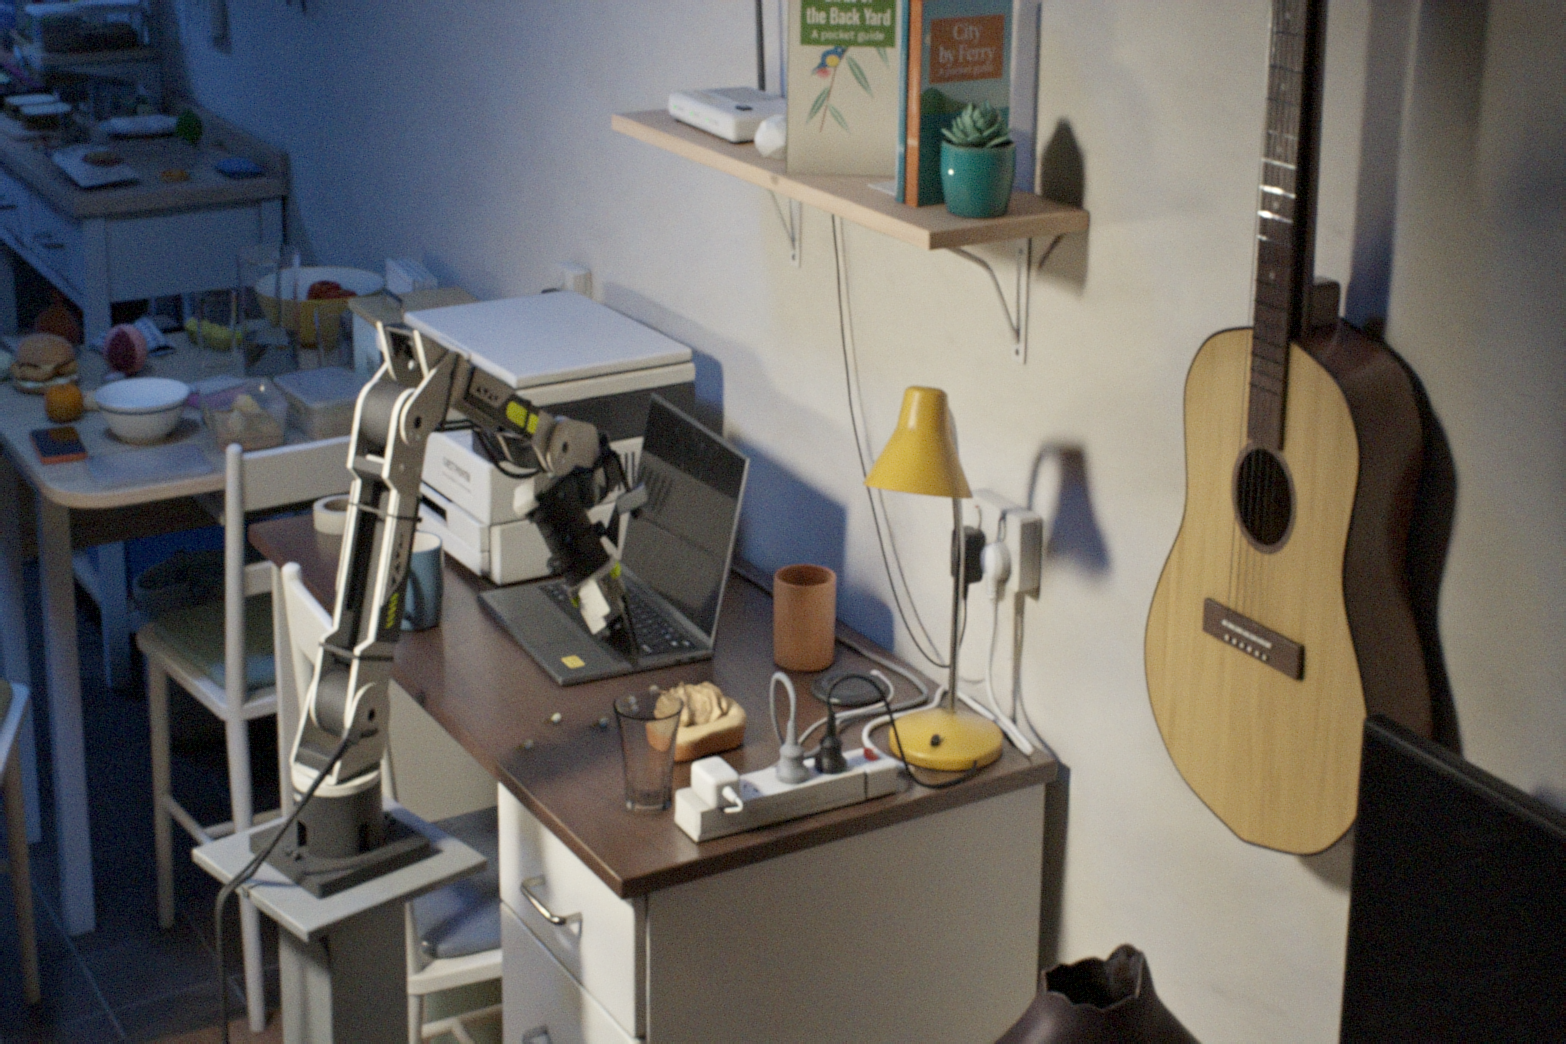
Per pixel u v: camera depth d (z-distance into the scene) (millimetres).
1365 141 2250
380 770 2498
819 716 2862
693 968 2558
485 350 3290
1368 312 2272
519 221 3948
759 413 3320
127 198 4755
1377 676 2210
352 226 4633
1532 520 2125
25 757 4290
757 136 2864
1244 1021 2554
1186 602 2405
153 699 3954
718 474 3040
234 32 5122
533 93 3844
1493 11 2097
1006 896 2779
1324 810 2262
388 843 2510
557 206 3814
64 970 3924
